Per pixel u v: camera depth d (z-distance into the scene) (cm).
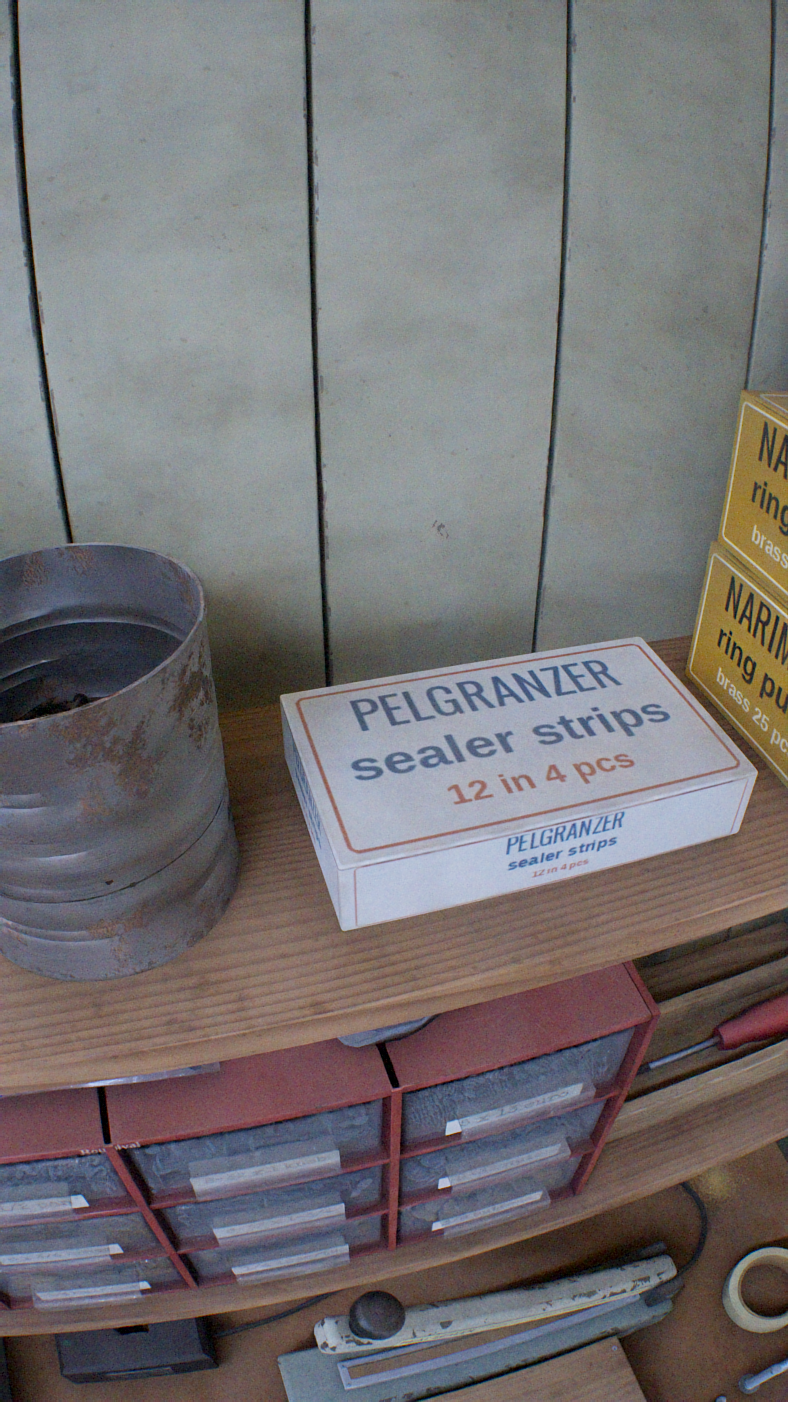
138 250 37.7
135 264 38.1
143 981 36.2
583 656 47.6
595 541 54.9
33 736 28.3
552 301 44.7
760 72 37.8
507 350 45.9
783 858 41.0
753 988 73.8
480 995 37.2
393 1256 59.0
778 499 41.3
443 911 39.3
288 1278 57.5
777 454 40.6
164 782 32.7
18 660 40.1
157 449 44.2
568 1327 75.7
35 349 39.2
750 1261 82.1
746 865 40.8
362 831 37.5
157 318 40.1
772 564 43.0
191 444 44.5
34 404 40.9
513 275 43.3
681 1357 75.7
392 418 46.7
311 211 39.4
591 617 58.4
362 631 54.3
